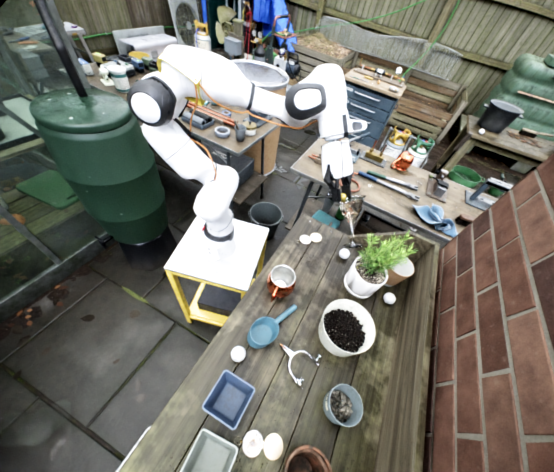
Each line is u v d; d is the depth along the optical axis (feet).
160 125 2.096
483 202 4.711
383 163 5.063
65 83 10.292
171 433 1.922
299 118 2.134
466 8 12.001
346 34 14.604
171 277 3.568
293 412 2.138
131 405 4.162
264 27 13.700
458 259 2.718
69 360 4.411
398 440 1.877
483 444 1.492
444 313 2.468
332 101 2.103
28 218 4.731
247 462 1.893
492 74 13.026
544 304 1.543
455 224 4.228
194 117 5.057
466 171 9.446
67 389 4.164
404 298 3.074
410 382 2.080
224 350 2.354
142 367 4.517
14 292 4.589
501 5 11.484
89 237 5.995
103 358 4.506
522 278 1.785
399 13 13.089
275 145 8.111
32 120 4.267
